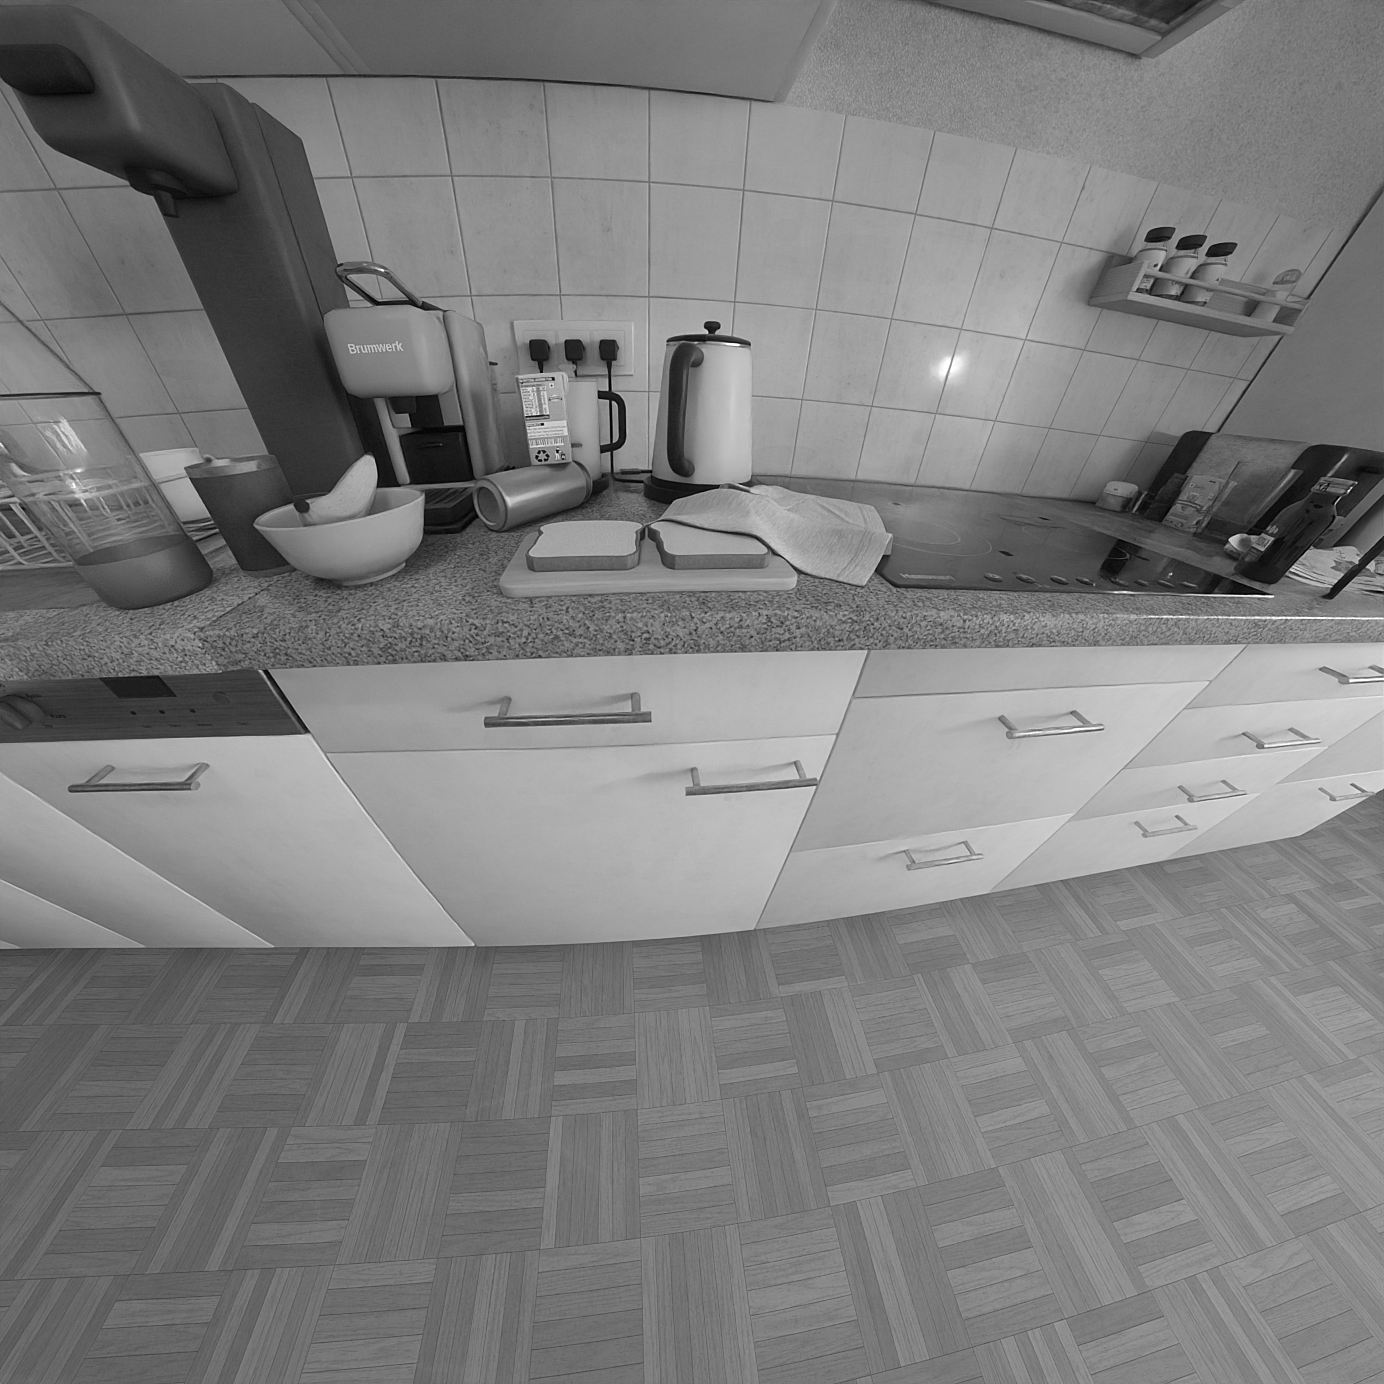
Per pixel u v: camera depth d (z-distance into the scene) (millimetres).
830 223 576
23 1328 424
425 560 403
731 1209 566
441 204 522
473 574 373
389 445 497
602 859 601
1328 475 565
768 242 587
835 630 340
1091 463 846
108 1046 663
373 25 368
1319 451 569
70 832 475
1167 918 926
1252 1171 571
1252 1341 444
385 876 595
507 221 544
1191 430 809
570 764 466
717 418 518
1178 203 568
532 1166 598
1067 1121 637
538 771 469
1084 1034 742
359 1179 568
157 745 394
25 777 405
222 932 697
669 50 409
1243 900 956
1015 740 528
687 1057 732
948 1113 656
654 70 439
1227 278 635
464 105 463
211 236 352
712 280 615
